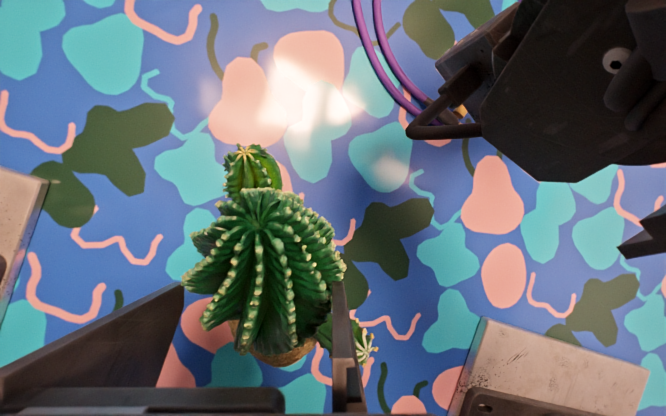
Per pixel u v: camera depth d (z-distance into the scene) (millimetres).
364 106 313
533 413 329
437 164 326
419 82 319
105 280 289
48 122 276
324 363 320
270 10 296
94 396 68
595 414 348
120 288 291
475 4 323
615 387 353
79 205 283
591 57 77
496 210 337
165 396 68
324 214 313
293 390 317
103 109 282
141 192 289
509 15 144
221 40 292
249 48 296
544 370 340
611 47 73
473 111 182
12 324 280
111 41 280
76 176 281
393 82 316
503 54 103
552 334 354
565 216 349
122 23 280
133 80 284
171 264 296
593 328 361
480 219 335
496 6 326
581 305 357
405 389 334
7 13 268
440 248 331
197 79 291
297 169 307
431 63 320
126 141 285
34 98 274
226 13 291
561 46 81
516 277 344
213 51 292
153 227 292
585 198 351
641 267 365
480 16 324
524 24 99
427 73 320
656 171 362
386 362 329
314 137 308
